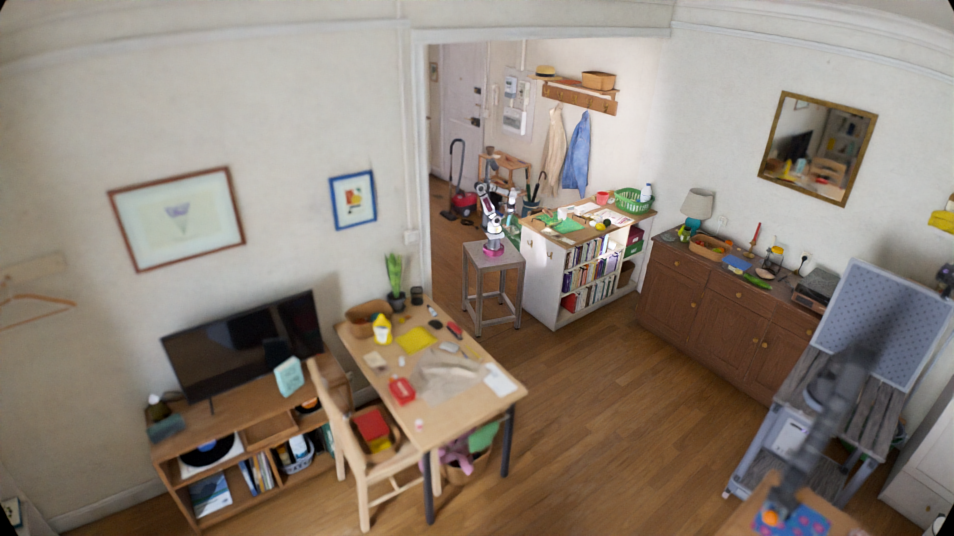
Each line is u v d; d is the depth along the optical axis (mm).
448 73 5943
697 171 3558
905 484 2267
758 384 3117
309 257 2428
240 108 1919
